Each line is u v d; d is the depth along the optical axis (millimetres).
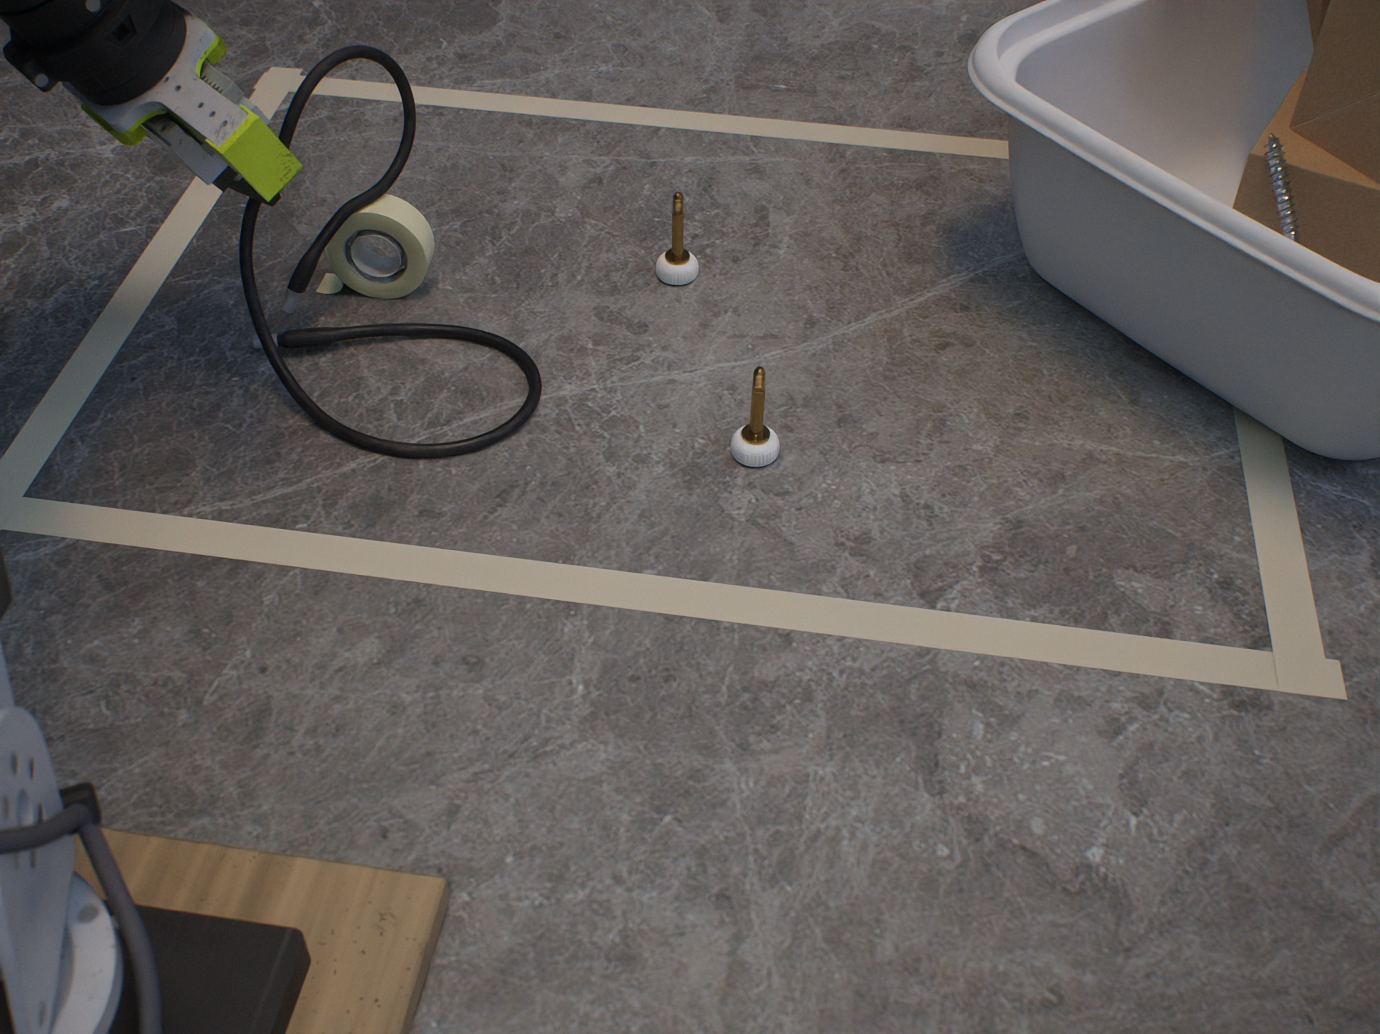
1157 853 571
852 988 530
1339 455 715
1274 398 712
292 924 529
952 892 558
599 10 1064
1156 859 569
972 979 533
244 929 510
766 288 828
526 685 626
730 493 711
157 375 768
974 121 960
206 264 838
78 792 439
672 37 1036
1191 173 906
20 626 646
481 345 789
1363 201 726
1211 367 737
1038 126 719
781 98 978
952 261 849
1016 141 769
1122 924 550
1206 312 713
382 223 782
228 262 839
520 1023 519
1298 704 624
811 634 648
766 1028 519
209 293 819
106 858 438
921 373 777
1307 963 539
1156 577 675
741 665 635
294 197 887
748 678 630
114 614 651
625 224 871
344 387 763
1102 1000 528
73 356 778
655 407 755
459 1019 520
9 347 783
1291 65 908
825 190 900
